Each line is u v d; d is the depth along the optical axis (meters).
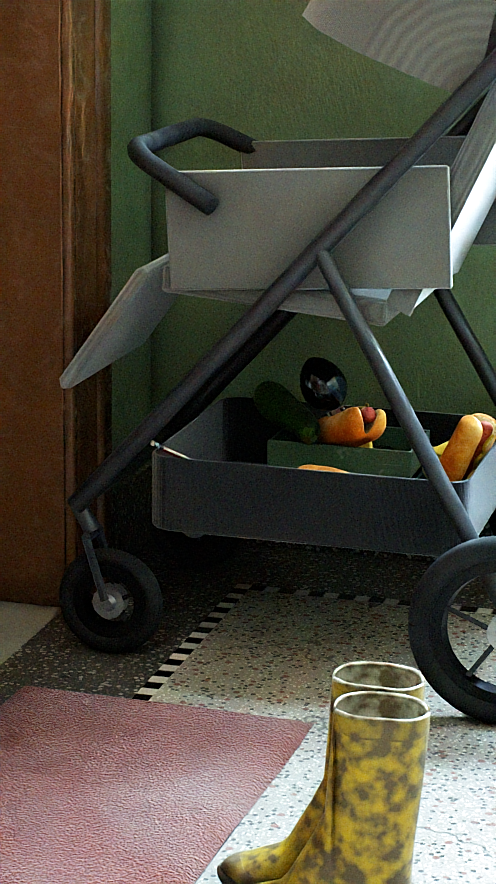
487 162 2.618
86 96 2.898
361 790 2.010
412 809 2.018
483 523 2.819
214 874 2.211
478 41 2.530
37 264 2.910
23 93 2.858
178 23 3.168
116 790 2.389
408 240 2.623
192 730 2.561
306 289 2.675
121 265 3.133
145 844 2.256
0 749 2.498
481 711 2.611
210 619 2.981
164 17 3.171
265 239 2.672
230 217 2.677
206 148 3.201
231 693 2.708
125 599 2.817
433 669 2.616
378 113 3.119
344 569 3.208
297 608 3.031
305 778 2.453
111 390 3.063
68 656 2.831
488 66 2.492
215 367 2.689
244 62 3.155
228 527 2.775
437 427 3.039
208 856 2.243
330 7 2.619
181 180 2.666
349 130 3.136
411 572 3.198
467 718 2.637
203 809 2.343
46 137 2.864
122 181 3.108
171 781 2.415
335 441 2.902
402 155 2.549
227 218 2.679
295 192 2.647
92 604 3.037
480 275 3.134
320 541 2.745
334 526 2.735
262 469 2.743
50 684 2.731
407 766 2.003
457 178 2.599
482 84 2.501
